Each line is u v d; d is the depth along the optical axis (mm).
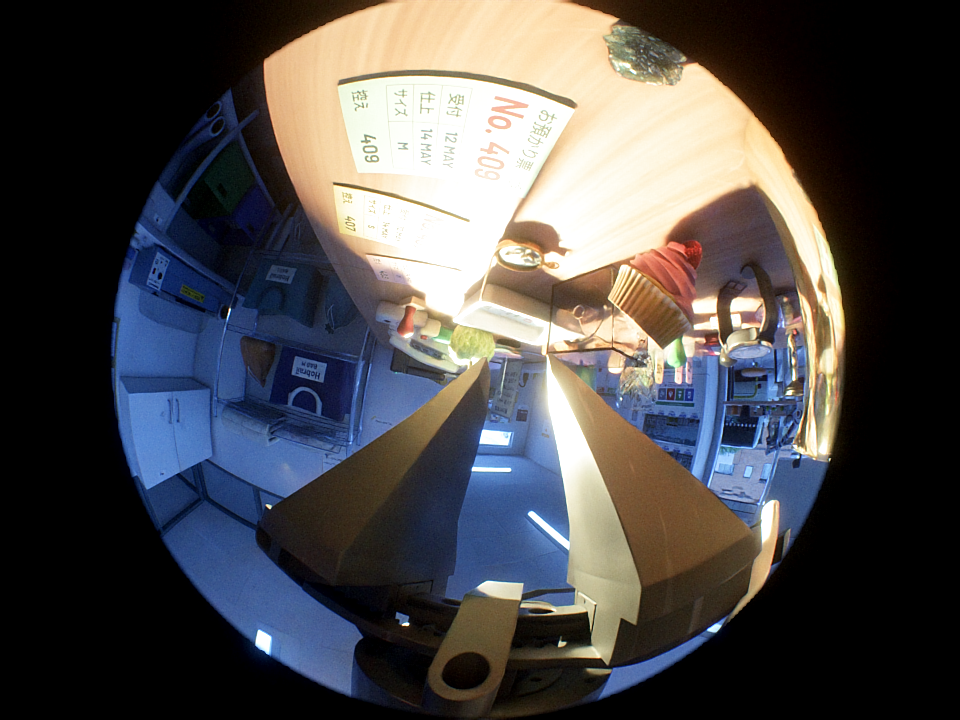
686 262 95
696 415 1492
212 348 837
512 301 256
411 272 254
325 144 73
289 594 438
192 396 582
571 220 130
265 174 671
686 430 1619
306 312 992
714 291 134
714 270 110
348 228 167
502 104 56
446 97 54
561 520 2309
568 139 69
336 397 928
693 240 97
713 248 91
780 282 58
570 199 111
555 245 163
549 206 123
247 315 976
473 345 377
